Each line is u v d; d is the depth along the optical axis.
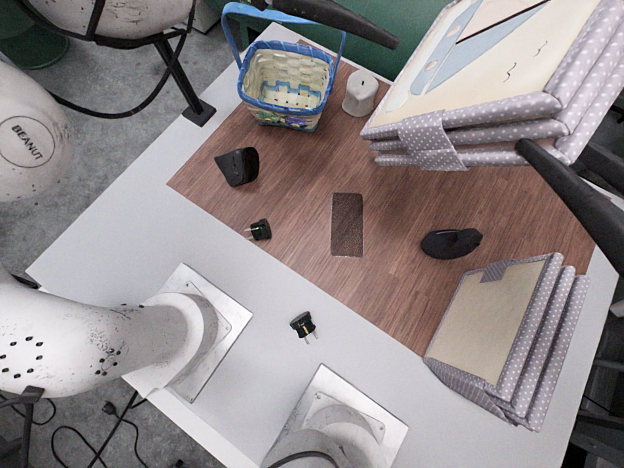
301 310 0.496
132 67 1.676
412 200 0.564
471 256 0.530
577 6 0.162
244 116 0.621
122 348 0.251
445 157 0.231
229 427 0.439
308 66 0.563
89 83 1.633
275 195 0.562
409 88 0.274
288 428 0.429
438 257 0.516
